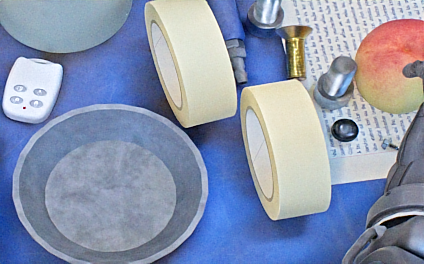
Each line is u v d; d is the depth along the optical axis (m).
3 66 1.026
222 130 0.999
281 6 1.048
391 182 0.758
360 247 0.718
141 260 0.908
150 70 1.023
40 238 0.916
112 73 1.022
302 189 0.883
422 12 1.044
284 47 1.031
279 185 0.878
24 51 1.032
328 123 1.000
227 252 0.954
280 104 0.890
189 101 0.918
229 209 0.969
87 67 1.025
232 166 0.985
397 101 0.956
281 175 0.875
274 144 0.874
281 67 1.023
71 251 0.921
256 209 0.969
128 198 0.959
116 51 1.031
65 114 0.959
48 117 1.005
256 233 0.960
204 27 0.914
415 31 0.954
